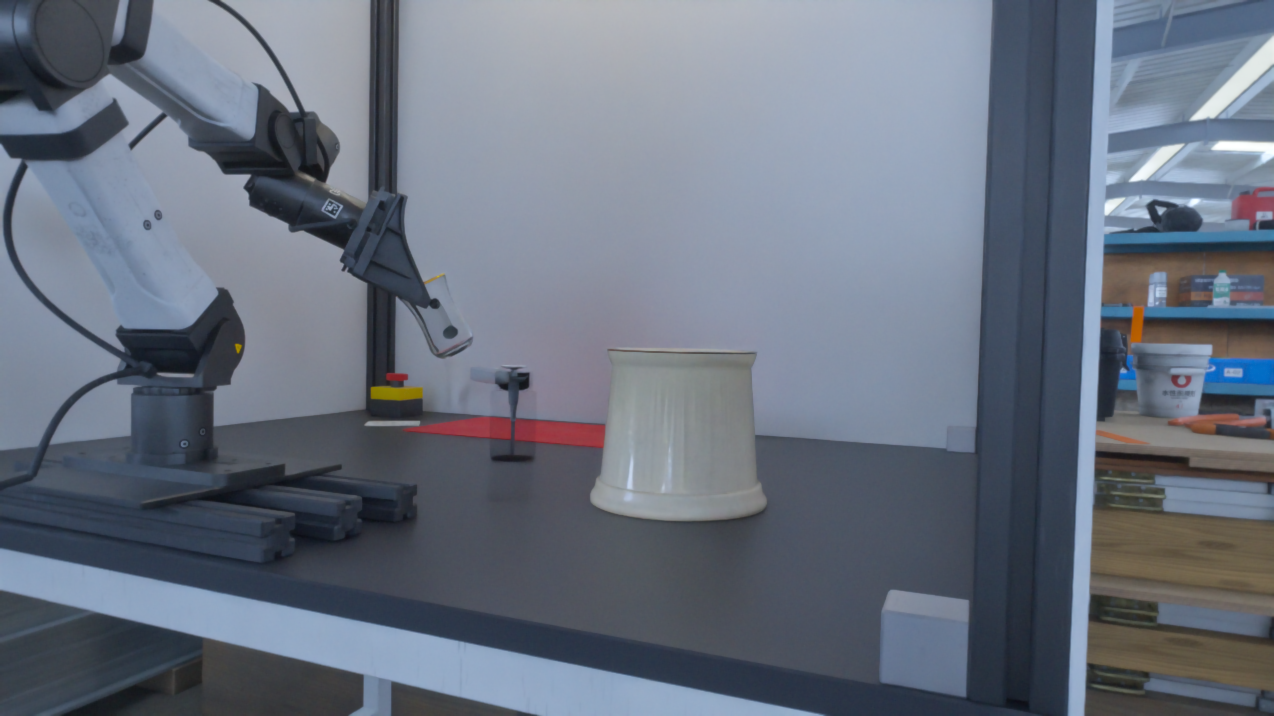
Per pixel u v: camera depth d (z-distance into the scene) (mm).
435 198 1577
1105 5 338
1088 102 341
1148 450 1648
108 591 609
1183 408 2268
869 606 493
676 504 709
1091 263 342
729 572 557
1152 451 1645
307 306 1458
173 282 659
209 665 1989
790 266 1308
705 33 1355
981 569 361
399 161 1609
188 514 576
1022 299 361
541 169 1484
